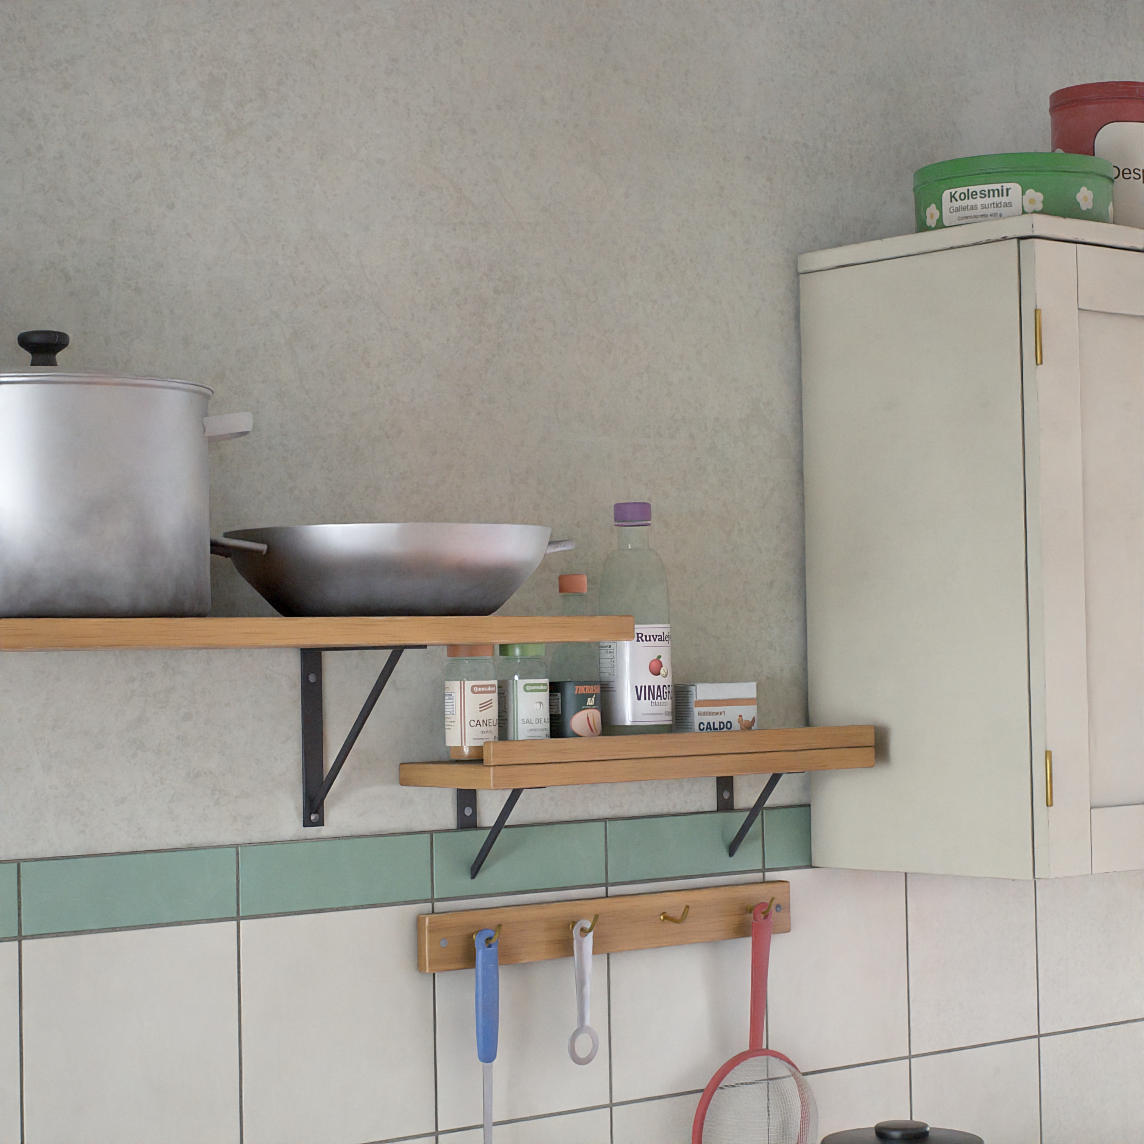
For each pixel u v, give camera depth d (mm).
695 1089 2535
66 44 2149
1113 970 2941
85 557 1845
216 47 2241
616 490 2510
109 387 1857
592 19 2512
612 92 2525
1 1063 2069
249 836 2234
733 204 2622
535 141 2462
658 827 2517
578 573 2476
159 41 2205
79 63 2156
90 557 1847
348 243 2321
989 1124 2801
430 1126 2333
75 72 2153
